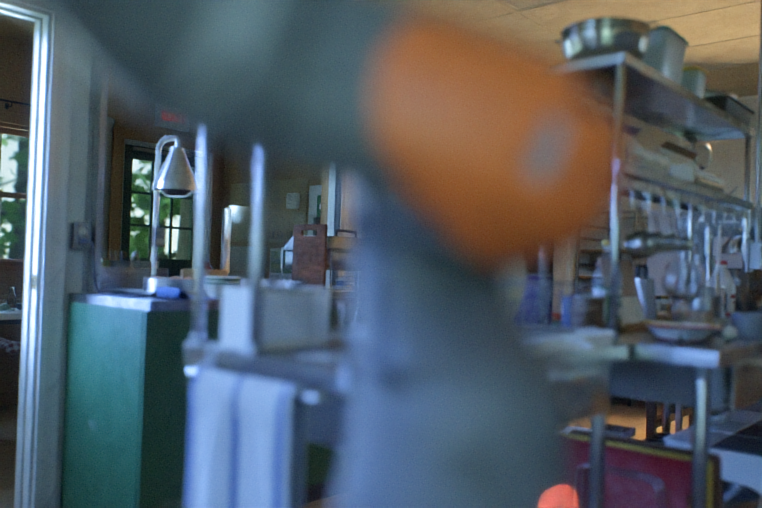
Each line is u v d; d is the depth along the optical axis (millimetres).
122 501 2626
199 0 411
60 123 2916
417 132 453
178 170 2945
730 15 4241
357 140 457
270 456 1252
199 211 1578
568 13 4296
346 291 567
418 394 515
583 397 1752
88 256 3025
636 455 2092
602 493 1913
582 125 471
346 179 486
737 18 4286
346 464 566
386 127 452
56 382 2918
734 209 2844
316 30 443
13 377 5222
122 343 2664
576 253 6263
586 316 2180
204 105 445
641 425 5226
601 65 2062
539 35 4710
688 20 4346
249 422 1310
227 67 427
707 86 5821
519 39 4804
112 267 3253
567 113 467
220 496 1342
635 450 2099
